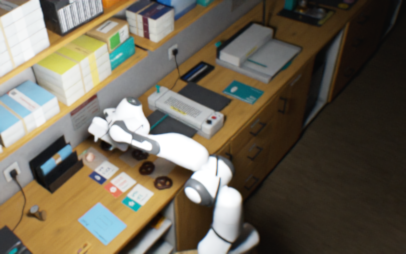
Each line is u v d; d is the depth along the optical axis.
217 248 1.713
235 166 2.677
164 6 2.367
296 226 2.955
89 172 2.394
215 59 3.024
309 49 2.966
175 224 2.423
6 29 1.639
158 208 2.155
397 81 3.897
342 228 2.898
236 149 2.580
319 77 3.474
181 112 2.517
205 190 1.591
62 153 2.331
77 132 2.521
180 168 2.328
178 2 2.444
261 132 2.773
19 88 2.050
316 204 3.062
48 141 2.376
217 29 3.204
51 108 1.971
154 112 2.628
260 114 2.639
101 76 2.138
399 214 2.919
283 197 3.142
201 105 2.541
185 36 2.938
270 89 2.710
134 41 2.399
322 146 3.450
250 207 3.116
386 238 2.805
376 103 3.726
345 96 3.842
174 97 2.627
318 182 3.199
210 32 3.150
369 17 3.542
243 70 2.833
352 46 3.466
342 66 3.531
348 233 2.866
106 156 2.467
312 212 3.019
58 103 2.067
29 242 2.106
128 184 2.292
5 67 1.703
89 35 2.169
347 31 3.257
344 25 3.163
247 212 3.089
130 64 2.232
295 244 2.858
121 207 2.188
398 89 3.818
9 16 1.628
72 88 2.014
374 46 4.049
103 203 2.222
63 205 2.247
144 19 2.322
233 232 1.661
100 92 2.529
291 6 3.324
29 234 2.141
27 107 1.933
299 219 2.992
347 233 2.867
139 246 2.318
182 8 2.493
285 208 3.071
